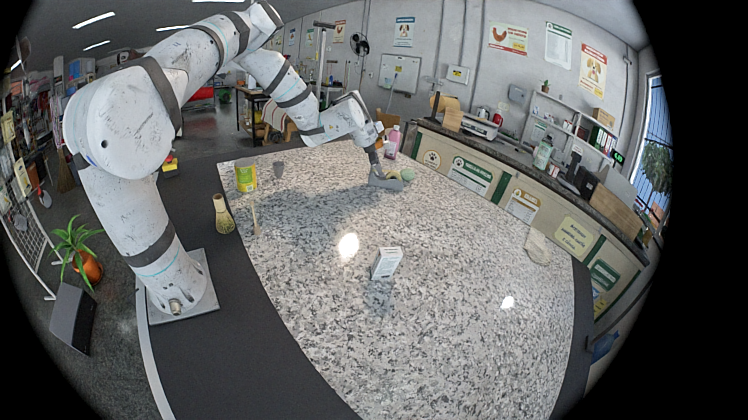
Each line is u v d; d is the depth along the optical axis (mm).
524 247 466
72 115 79
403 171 839
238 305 315
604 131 629
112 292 553
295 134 3568
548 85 1253
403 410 138
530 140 1732
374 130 707
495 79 1960
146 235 194
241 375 185
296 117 585
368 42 3577
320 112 689
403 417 124
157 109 151
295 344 265
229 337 247
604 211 292
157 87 141
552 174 629
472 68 2191
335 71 4574
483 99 2191
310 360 237
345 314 332
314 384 196
